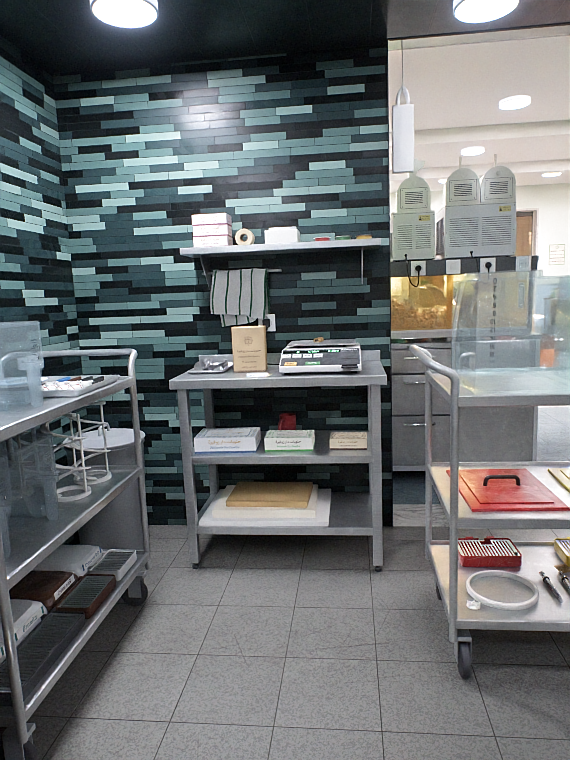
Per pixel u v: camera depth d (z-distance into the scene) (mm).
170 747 1491
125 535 2565
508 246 3349
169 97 2606
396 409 3424
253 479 2873
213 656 1863
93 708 1646
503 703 1600
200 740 1511
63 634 1620
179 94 2599
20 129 2375
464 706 1595
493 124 6414
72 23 2178
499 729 1507
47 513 1648
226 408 2825
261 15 2175
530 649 1833
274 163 2606
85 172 2704
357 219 2608
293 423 2672
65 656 1557
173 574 2429
